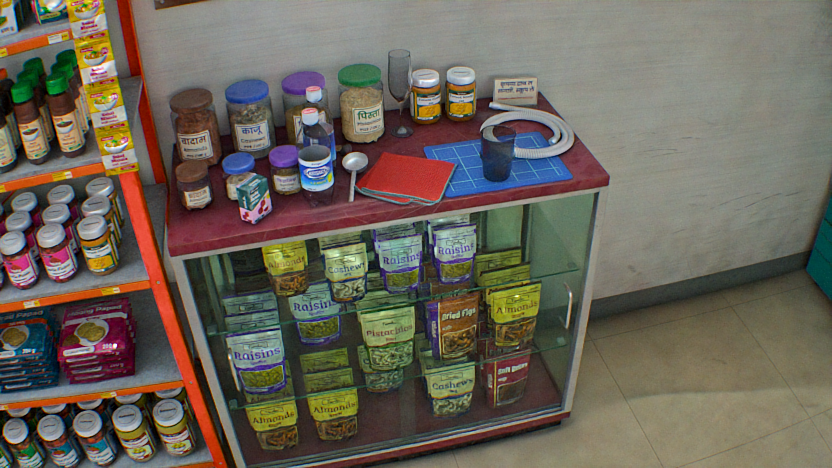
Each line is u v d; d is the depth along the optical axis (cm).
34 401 175.8
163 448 207.1
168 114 182.3
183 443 201.4
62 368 184.0
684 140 228.3
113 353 178.2
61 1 123.2
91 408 199.7
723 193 246.8
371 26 182.2
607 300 263.7
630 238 248.0
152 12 165.4
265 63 181.1
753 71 218.4
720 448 218.0
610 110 214.7
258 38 176.7
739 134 232.6
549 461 218.9
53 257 155.0
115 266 162.8
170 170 191.8
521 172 171.1
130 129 150.8
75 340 177.0
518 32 192.7
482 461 220.0
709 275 270.7
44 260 156.1
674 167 234.0
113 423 208.1
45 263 156.7
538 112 192.0
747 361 246.9
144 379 181.8
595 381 244.0
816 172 253.5
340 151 176.4
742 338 256.1
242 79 182.0
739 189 247.7
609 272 255.3
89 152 144.0
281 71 183.5
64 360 175.9
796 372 240.7
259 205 157.1
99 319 183.2
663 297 271.0
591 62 203.4
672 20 200.8
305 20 177.0
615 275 256.9
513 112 191.8
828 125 240.9
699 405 232.8
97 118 133.3
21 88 130.7
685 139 228.2
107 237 158.3
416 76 184.7
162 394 203.1
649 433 225.2
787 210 261.3
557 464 217.9
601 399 237.6
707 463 213.8
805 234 272.9
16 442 187.1
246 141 174.0
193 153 172.1
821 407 226.5
